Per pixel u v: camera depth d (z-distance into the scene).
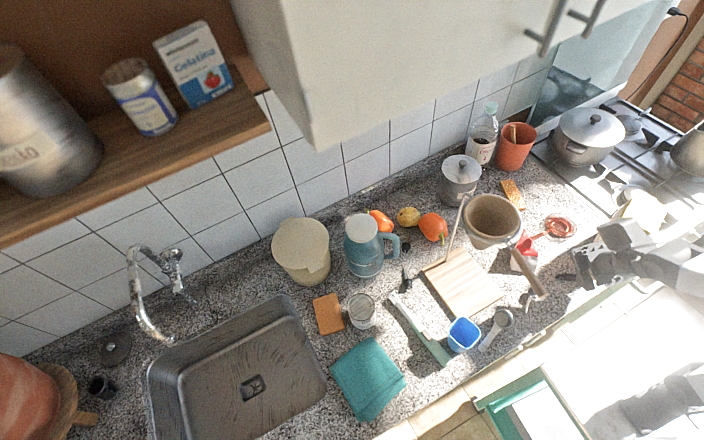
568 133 1.095
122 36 0.530
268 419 0.996
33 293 0.789
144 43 0.550
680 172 1.074
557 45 1.052
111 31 0.519
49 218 0.469
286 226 0.967
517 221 0.668
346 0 0.336
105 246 0.790
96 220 0.730
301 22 0.331
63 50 0.508
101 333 0.986
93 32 0.510
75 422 0.816
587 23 0.481
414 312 0.941
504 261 0.992
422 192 1.171
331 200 1.073
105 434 0.860
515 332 0.877
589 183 1.127
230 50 0.621
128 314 0.982
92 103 0.576
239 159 0.795
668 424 0.731
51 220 0.472
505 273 0.971
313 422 0.819
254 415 1.007
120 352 0.962
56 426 0.770
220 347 1.114
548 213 1.063
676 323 0.842
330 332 0.920
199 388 1.070
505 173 1.173
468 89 1.000
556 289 0.926
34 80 0.423
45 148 0.443
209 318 1.006
